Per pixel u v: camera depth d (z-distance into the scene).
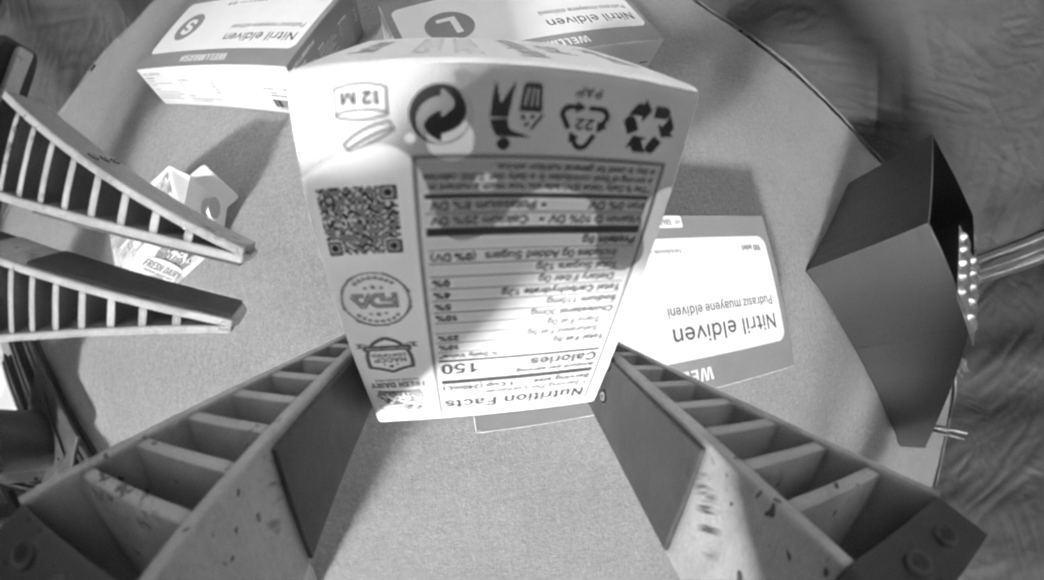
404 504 0.235
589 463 0.263
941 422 0.354
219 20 0.218
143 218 0.065
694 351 0.221
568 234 0.062
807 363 0.315
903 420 0.300
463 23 0.249
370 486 0.234
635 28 0.280
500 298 0.069
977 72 0.181
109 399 0.194
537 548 0.243
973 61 0.176
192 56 0.207
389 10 0.243
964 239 0.201
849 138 0.420
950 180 0.242
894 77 0.307
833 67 0.375
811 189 0.368
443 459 0.247
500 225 0.058
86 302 0.050
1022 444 0.179
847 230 0.309
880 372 0.308
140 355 0.213
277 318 0.246
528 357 0.082
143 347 0.215
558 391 0.094
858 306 0.297
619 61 0.063
